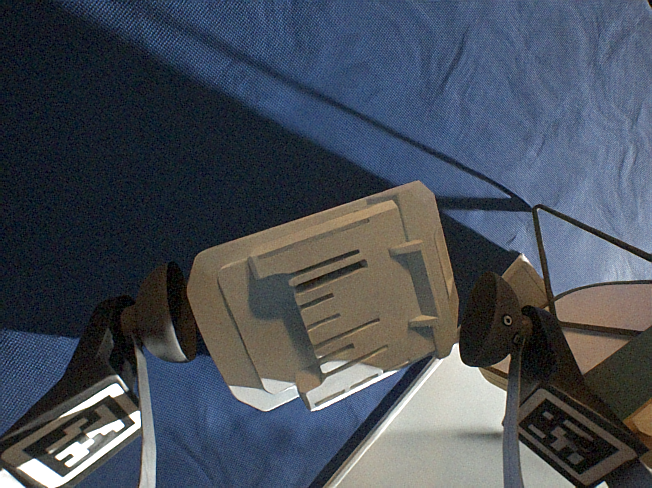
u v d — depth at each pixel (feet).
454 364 0.488
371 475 0.469
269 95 0.357
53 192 0.309
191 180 0.345
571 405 0.185
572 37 0.475
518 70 0.454
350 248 0.261
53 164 0.306
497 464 0.549
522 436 0.213
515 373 0.231
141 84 0.319
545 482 0.595
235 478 0.409
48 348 0.326
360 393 0.449
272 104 0.359
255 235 0.285
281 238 0.247
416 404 0.477
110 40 0.306
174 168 0.338
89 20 0.299
